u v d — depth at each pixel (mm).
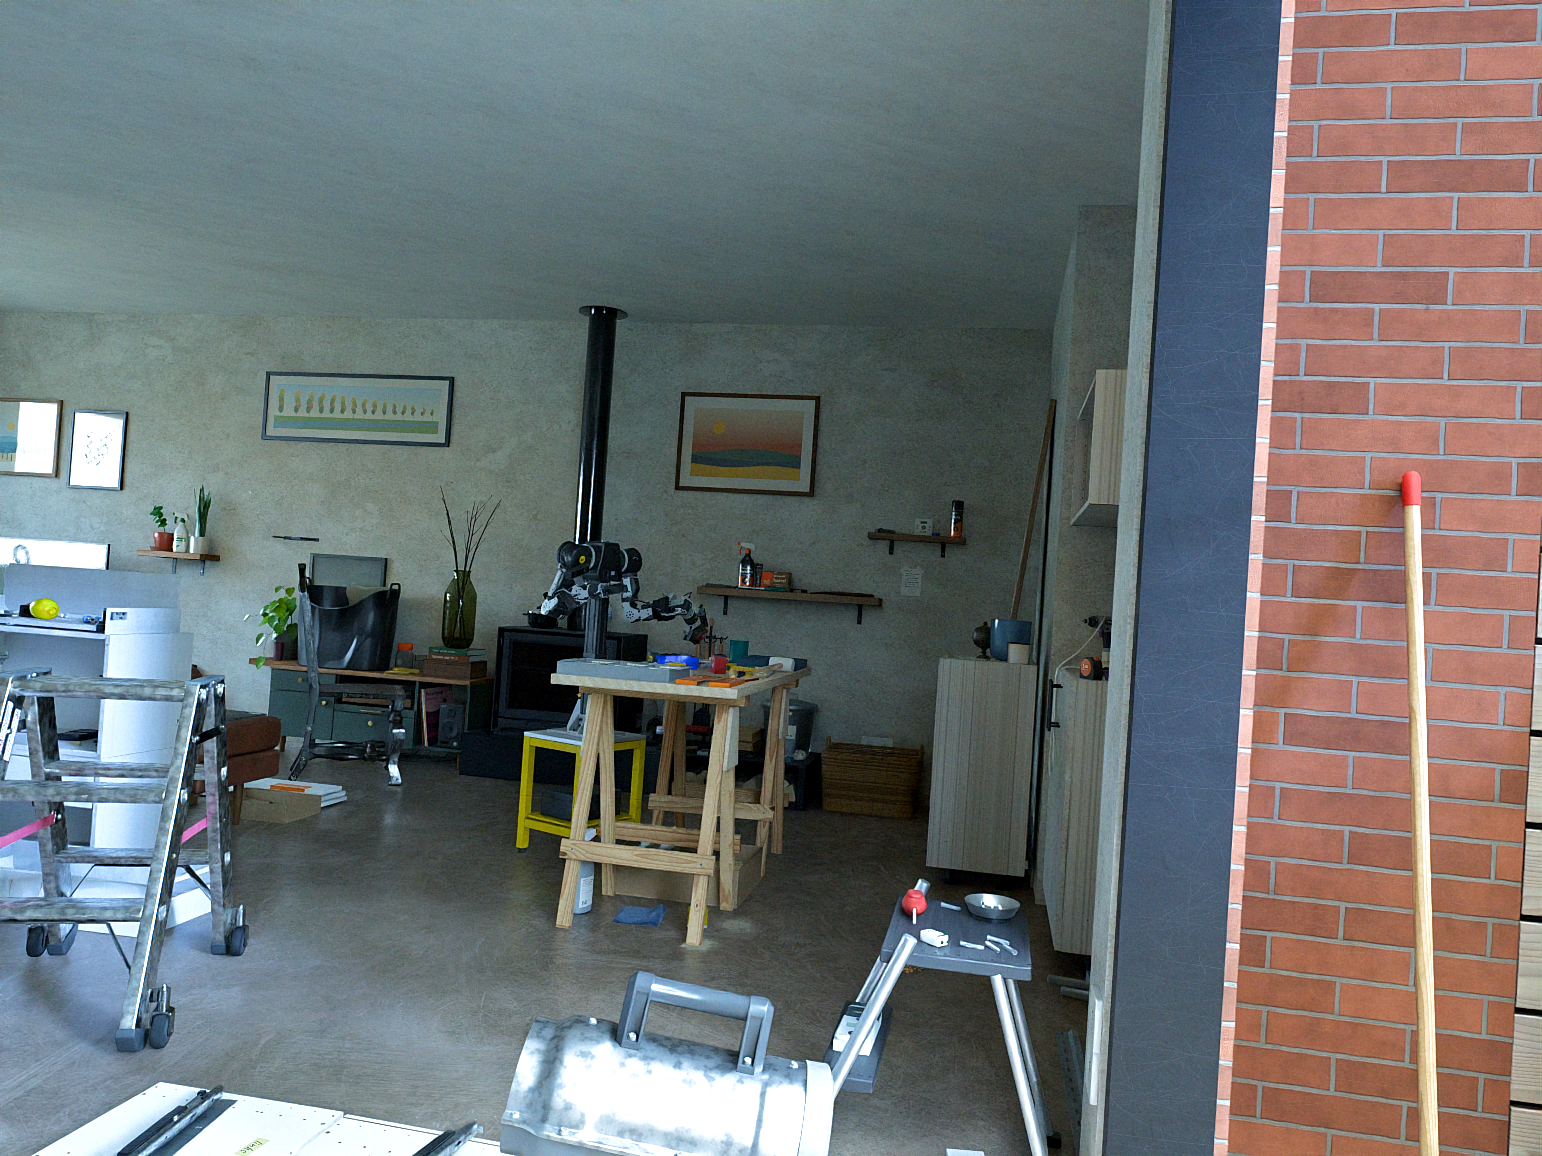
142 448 6877
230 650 6714
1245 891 1821
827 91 3292
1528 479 1758
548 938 3250
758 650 6079
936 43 2971
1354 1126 1778
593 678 3339
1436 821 1768
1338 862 1795
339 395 6609
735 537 6124
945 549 5898
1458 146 1793
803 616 6036
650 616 4407
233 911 2930
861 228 4468
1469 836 1759
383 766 5960
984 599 5850
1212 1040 1683
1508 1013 1740
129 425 6900
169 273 5896
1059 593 4029
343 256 5359
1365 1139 1774
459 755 5996
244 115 3754
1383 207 1812
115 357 6935
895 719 5922
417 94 3500
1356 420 1810
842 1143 2133
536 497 6359
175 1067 2265
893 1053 2580
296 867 3836
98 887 3041
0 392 7094
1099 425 3216
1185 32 1736
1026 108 3316
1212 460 1709
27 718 2609
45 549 6742
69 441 6982
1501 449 1767
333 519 6606
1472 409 1777
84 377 6975
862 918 3675
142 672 3641
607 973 2987
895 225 4406
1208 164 1723
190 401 6821
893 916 2100
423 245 5094
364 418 6572
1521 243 1770
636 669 3326
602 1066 1629
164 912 2415
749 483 6104
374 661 6139
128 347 6919
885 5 2800
